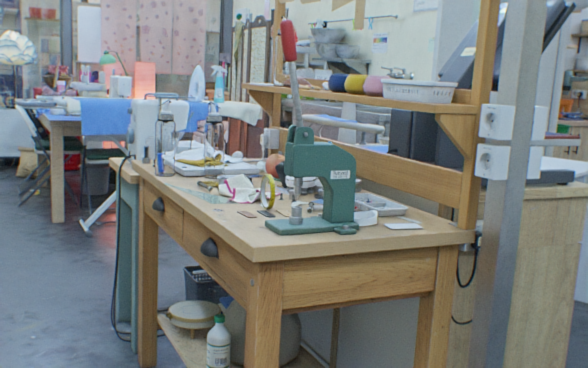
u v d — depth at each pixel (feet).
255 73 17.105
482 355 4.946
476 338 5.001
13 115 20.630
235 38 18.931
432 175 5.352
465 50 6.141
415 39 14.298
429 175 5.389
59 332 8.900
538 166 4.767
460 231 4.991
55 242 13.240
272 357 4.554
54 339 8.670
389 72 15.257
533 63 4.552
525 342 6.336
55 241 13.312
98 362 8.077
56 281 10.928
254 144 17.377
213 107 6.621
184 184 6.316
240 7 23.906
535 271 6.204
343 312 7.255
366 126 7.051
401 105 5.032
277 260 4.420
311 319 7.990
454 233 4.967
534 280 6.222
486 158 4.726
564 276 6.400
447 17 11.472
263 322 4.466
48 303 9.931
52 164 14.479
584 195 6.253
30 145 22.234
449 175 5.155
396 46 14.964
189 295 9.588
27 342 8.536
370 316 6.739
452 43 11.633
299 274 4.550
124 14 22.799
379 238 4.662
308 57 18.955
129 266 9.255
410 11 14.431
